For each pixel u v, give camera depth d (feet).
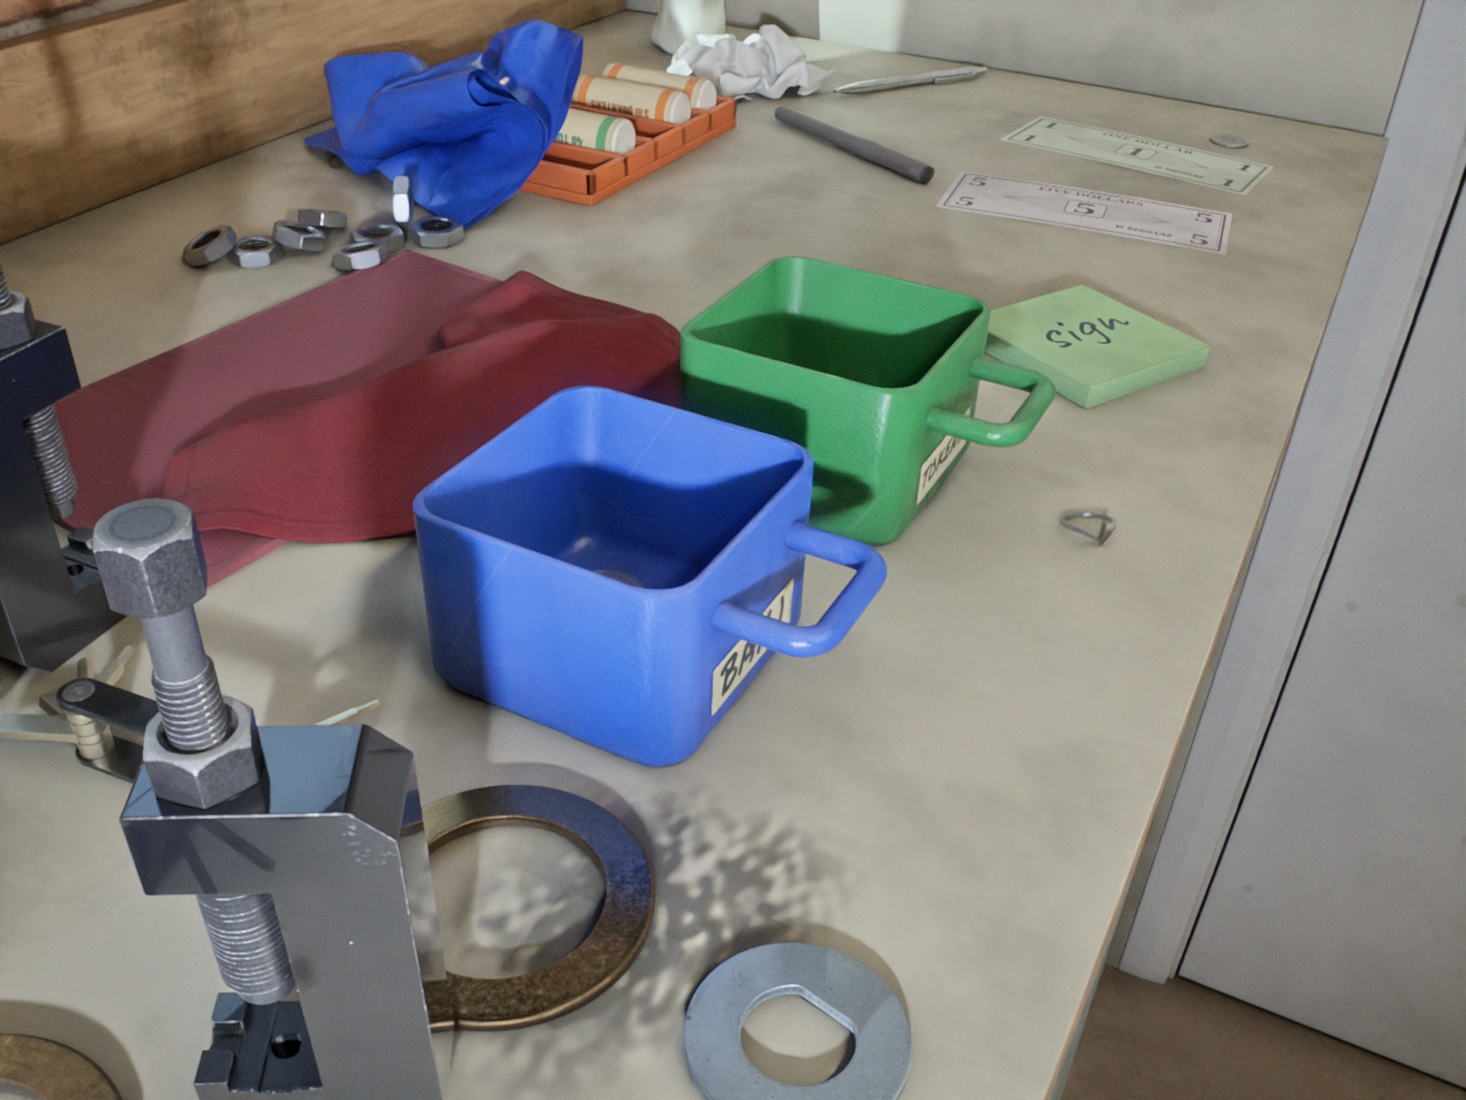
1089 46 3.114
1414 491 3.328
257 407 1.689
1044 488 1.603
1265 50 2.935
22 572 1.208
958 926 1.055
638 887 1.057
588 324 1.774
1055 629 1.376
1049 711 1.270
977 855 1.117
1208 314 2.039
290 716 1.234
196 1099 0.910
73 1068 0.906
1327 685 3.724
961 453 1.613
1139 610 1.407
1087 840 1.134
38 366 1.164
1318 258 2.247
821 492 1.466
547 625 1.142
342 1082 0.848
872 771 1.197
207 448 1.539
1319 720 3.793
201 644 0.679
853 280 1.628
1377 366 3.176
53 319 1.916
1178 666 1.331
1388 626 3.545
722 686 1.195
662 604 1.069
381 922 0.759
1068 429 1.725
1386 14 2.784
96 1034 0.949
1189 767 4.033
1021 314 1.935
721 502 1.347
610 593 1.083
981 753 1.220
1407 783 3.757
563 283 2.061
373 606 1.376
